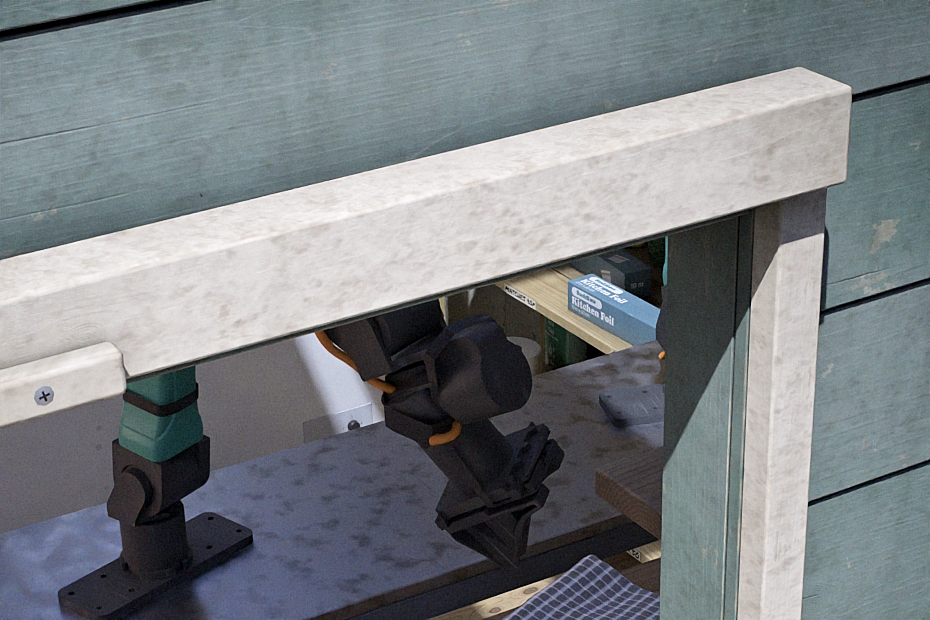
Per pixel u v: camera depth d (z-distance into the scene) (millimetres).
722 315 1136
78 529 2102
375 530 2071
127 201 928
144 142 921
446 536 2054
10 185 898
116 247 893
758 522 1160
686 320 1168
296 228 906
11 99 884
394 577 1992
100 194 920
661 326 2221
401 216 929
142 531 1968
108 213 926
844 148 1042
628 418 2232
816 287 1099
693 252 1144
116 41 897
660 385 2296
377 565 2013
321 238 914
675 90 1052
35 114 891
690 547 1230
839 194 1137
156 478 1913
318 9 938
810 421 1138
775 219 1071
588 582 1879
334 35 946
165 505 1933
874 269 1172
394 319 1654
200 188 943
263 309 914
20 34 875
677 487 1224
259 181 956
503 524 1750
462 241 951
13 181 898
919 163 1157
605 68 1026
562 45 1008
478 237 955
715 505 1194
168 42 908
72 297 866
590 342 3450
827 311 1173
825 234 1144
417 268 945
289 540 2062
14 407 856
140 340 890
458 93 990
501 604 3663
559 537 2050
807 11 1073
